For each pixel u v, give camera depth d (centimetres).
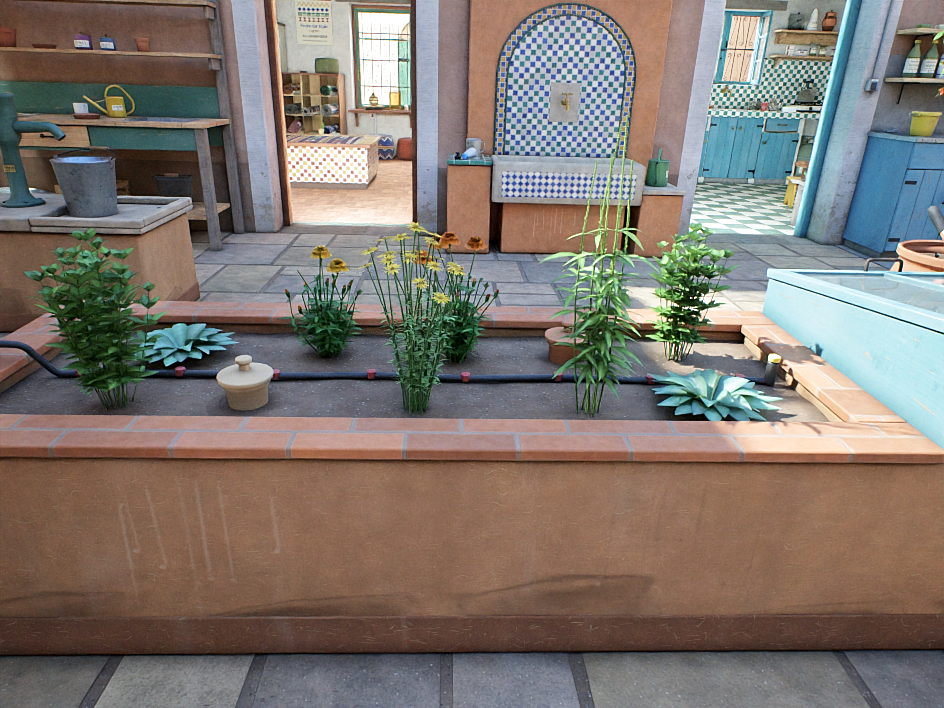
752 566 125.3
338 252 431.2
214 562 120.4
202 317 168.9
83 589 121.9
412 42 453.0
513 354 164.1
